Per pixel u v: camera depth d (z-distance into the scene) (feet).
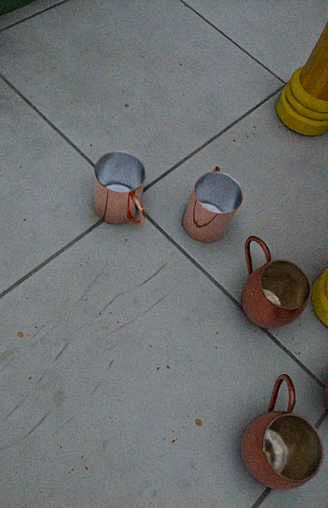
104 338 2.236
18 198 2.500
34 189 2.539
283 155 2.925
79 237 2.459
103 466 1.991
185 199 2.663
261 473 1.854
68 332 2.222
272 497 2.039
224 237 2.591
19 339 2.172
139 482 1.985
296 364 2.327
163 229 2.556
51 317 2.241
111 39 3.147
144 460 2.026
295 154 2.944
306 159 2.940
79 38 3.104
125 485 1.972
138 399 2.135
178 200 2.653
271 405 2.089
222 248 2.558
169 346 2.268
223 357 2.285
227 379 2.240
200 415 2.146
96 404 2.097
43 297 2.279
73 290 2.319
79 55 3.035
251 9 3.522
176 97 3.003
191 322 2.340
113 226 2.513
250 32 3.402
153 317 2.321
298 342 2.381
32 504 1.890
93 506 1.920
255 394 2.229
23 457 1.959
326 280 2.374
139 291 2.370
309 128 2.959
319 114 2.872
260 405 2.209
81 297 2.309
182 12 3.384
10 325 2.194
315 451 1.960
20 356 2.139
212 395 2.195
